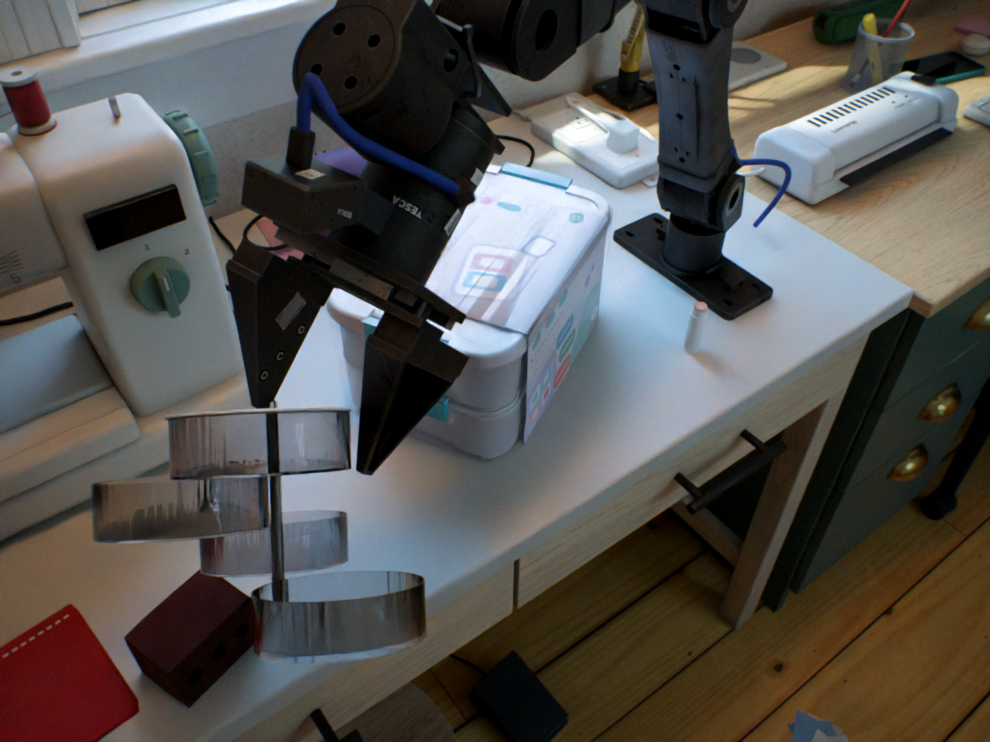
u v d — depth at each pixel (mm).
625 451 784
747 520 1460
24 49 822
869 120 1138
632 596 1531
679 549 1603
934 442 1431
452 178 468
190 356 735
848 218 1086
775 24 1555
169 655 582
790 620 1497
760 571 1355
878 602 1523
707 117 763
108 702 607
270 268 478
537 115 1243
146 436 729
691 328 858
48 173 596
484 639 1469
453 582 686
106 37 863
